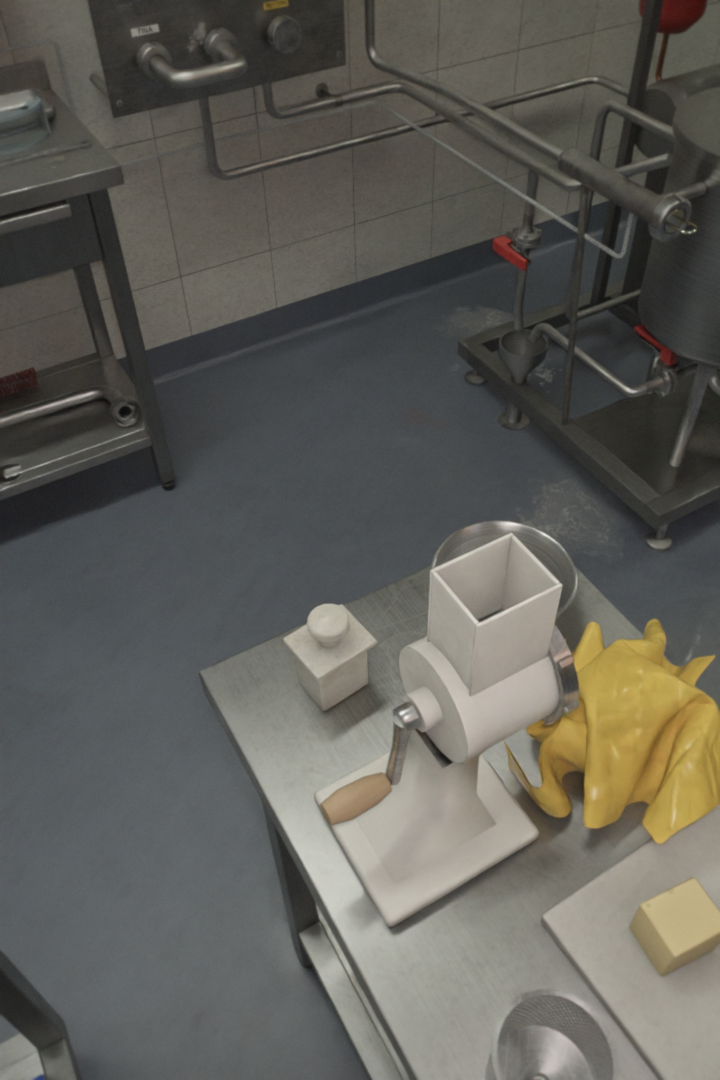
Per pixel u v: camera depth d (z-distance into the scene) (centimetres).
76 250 186.9
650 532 225.6
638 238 258.5
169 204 243.0
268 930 161.3
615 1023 72.3
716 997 72.1
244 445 254.8
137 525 233.5
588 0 269.4
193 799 179.4
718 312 188.2
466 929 77.7
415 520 232.4
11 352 246.8
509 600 69.9
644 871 79.4
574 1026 68.9
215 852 171.7
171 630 209.2
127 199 236.2
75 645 206.8
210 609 213.3
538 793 80.7
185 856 171.2
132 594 217.2
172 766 184.6
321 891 80.3
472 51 260.4
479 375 271.9
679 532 227.2
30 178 174.1
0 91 202.1
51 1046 134.1
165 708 194.4
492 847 80.7
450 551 101.2
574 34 274.5
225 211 252.7
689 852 80.5
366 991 76.1
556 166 304.3
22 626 211.1
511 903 79.2
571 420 235.8
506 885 80.3
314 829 84.4
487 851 80.5
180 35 199.7
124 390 241.2
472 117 274.7
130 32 194.2
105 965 157.8
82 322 251.9
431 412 263.1
